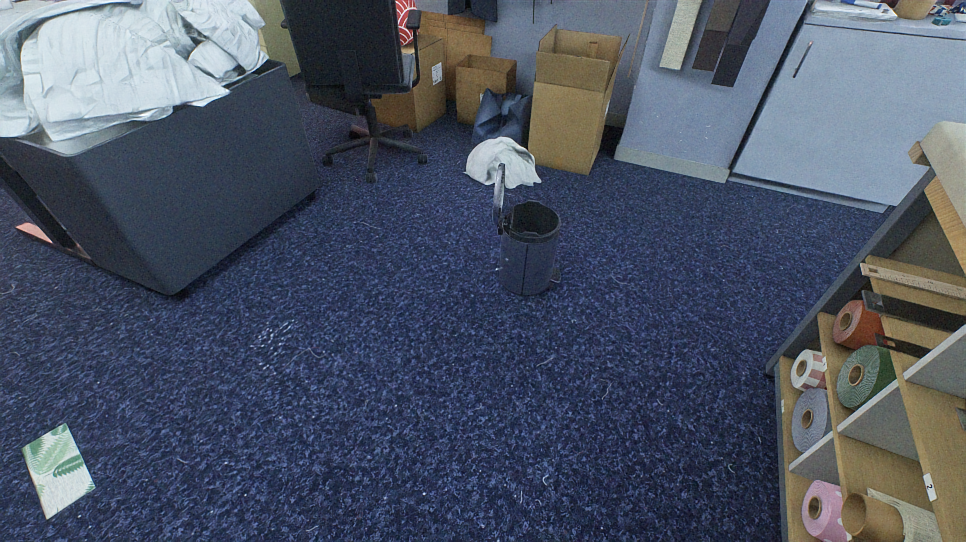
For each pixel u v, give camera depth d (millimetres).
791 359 1320
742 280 1739
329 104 2774
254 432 1255
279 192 1840
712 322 1580
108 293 1629
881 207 2068
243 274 1712
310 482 1160
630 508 1128
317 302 1614
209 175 1531
